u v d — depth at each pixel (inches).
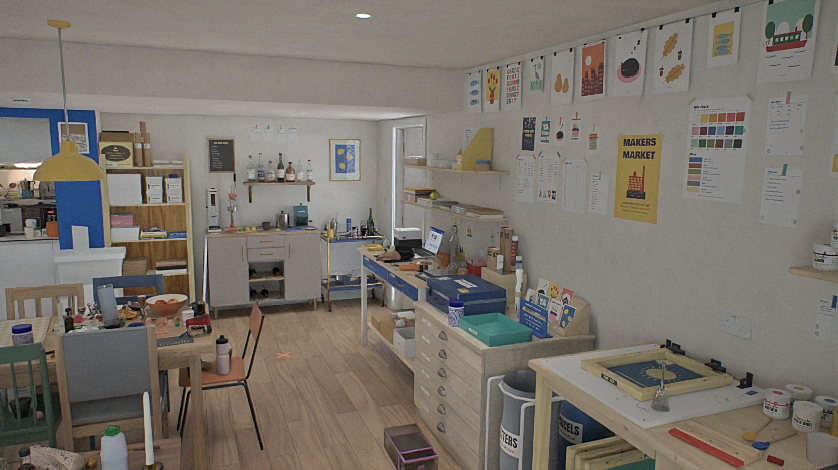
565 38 124.81
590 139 123.20
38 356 104.31
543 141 139.60
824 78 77.48
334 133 256.41
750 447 67.20
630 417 75.58
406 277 157.24
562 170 133.00
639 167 110.11
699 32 95.96
